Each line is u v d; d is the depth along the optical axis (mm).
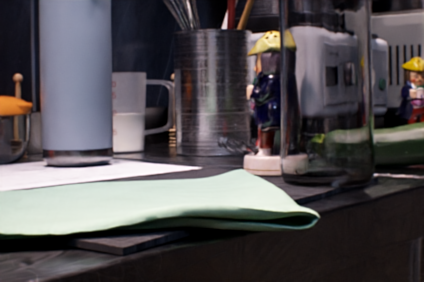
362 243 511
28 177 692
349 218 495
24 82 989
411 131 713
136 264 345
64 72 767
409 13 1245
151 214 377
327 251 475
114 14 1111
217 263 390
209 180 580
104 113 788
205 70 894
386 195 539
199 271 379
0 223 394
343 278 508
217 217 415
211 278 386
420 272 595
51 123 776
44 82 781
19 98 916
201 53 894
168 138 1178
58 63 768
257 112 638
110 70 801
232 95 901
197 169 709
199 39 894
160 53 1189
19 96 916
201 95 897
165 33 1196
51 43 771
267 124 628
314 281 479
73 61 767
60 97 770
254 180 524
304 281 455
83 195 502
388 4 1265
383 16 1262
